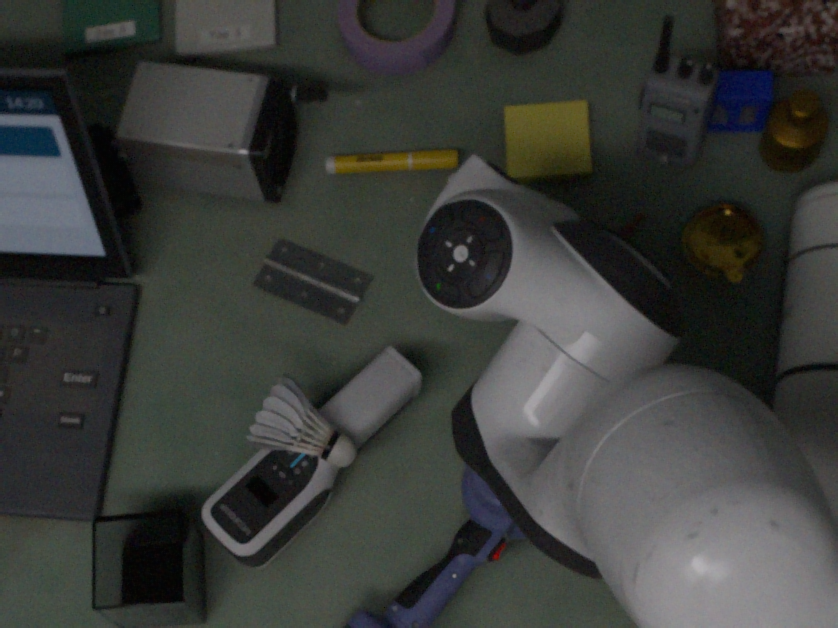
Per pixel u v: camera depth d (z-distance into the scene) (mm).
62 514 1115
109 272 1154
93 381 1143
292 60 1226
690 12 1182
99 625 1098
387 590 1071
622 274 799
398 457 1102
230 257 1177
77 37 1258
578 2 1201
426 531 1081
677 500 533
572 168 1143
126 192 1206
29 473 1129
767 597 519
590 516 596
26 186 1081
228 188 1178
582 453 626
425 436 1104
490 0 1183
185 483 1123
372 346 1134
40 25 1278
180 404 1144
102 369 1147
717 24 1158
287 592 1083
